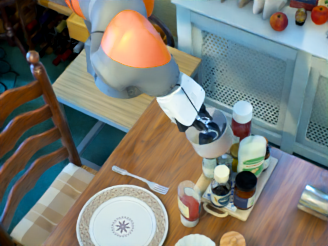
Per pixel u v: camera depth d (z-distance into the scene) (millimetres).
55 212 2094
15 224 2664
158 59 1304
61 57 3037
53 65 3216
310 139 2693
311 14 2295
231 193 1825
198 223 1786
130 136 1986
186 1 2436
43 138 2057
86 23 2070
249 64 2776
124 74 1293
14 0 2780
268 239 1744
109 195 1837
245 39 2399
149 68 1299
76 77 2362
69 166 2219
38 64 1873
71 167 2212
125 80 1307
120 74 1294
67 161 2848
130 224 1785
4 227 2011
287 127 2665
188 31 2548
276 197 1824
